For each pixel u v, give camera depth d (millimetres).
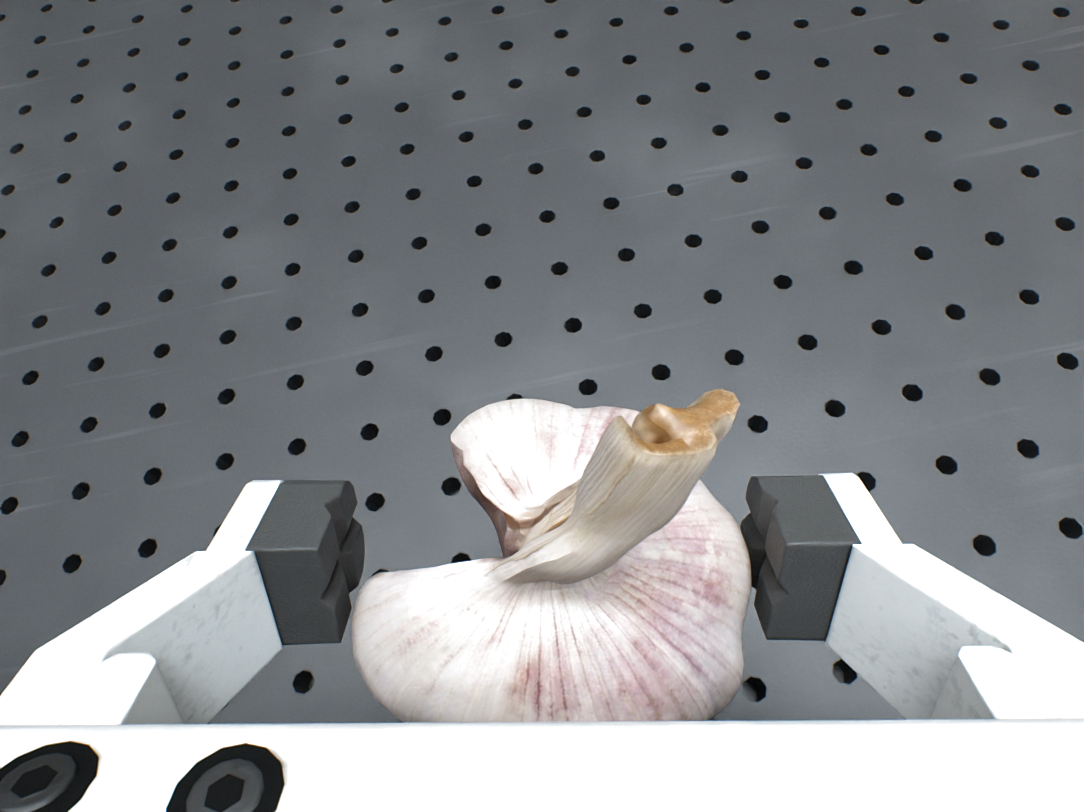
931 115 273
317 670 205
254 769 54
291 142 301
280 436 240
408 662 88
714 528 95
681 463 63
